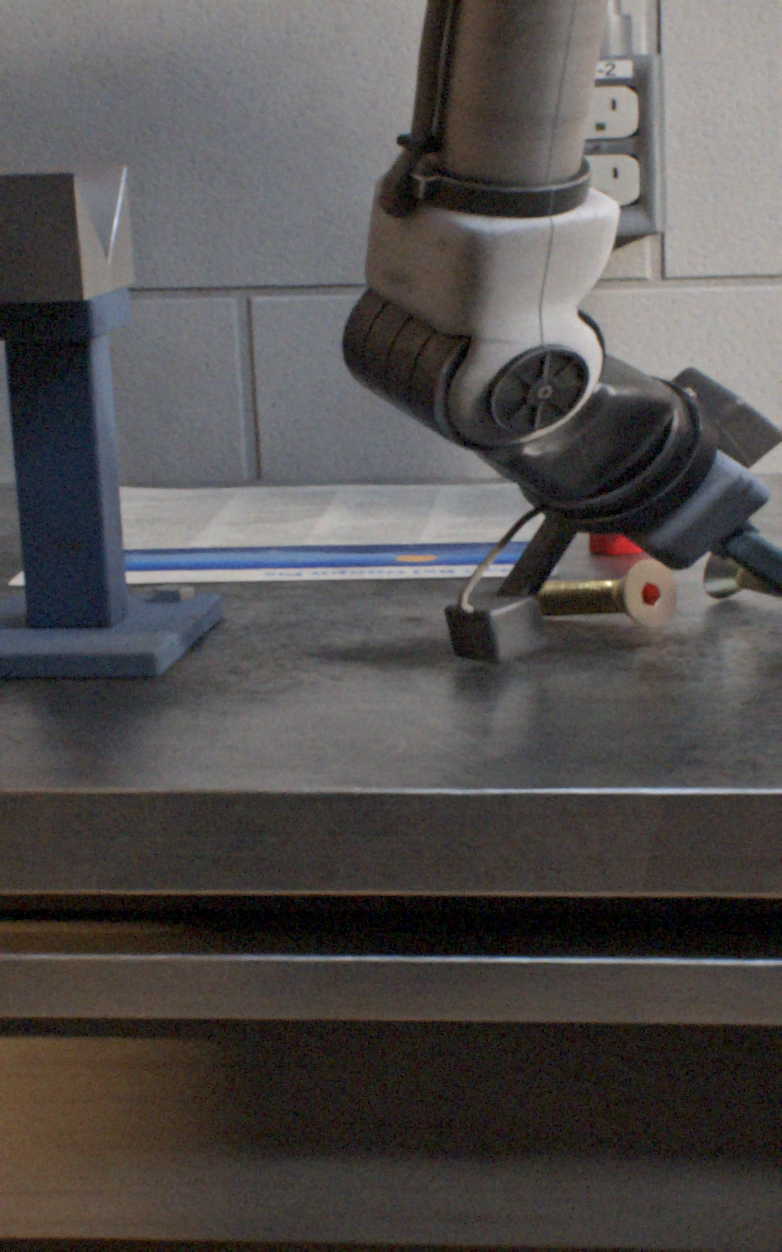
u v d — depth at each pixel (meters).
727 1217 0.908
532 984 0.869
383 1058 0.909
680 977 0.862
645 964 0.863
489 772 0.871
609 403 0.964
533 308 0.919
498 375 0.922
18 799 0.869
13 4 1.503
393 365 0.938
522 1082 0.905
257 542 1.315
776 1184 0.904
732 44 1.465
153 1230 0.933
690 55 1.469
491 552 1.005
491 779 0.862
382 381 0.948
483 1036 0.903
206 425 1.548
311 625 1.116
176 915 1.240
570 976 0.867
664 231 1.493
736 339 1.503
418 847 0.858
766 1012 0.862
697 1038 0.894
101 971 0.884
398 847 0.858
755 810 0.842
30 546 1.061
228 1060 0.915
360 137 1.499
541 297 0.918
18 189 1.003
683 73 1.472
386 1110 0.913
